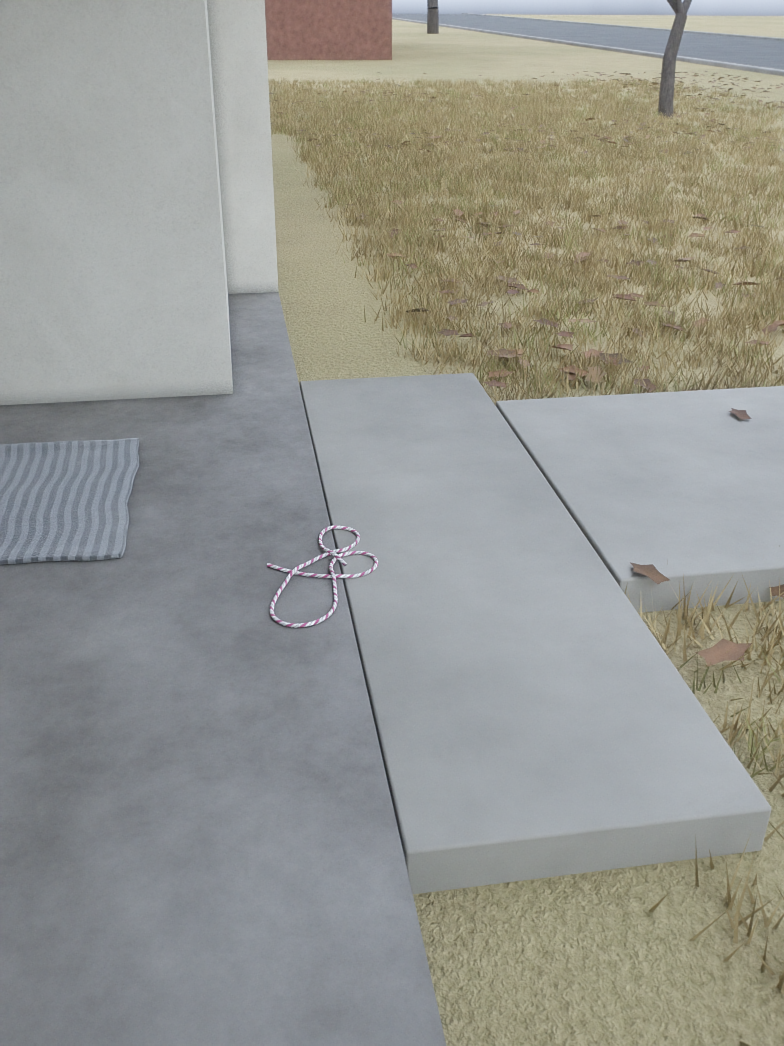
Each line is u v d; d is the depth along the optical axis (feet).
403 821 4.679
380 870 4.399
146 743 5.131
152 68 8.191
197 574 6.626
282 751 5.085
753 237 17.135
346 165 23.651
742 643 6.207
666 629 6.308
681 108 36.823
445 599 6.400
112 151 8.437
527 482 7.948
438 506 7.563
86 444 8.434
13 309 8.916
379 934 4.100
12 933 4.090
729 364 10.930
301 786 4.862
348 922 4.151
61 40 7.991
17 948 4.026
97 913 4.182
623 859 4.774
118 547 6.872
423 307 13.023
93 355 9.227
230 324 11.633
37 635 5.984
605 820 4.694
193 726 5.253
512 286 13.886
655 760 5.066
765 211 19.371
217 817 4.674
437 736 5.217
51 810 4.706
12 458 8.203
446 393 9.710
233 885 4.319
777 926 4.471
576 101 38.407
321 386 9.856
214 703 5.424
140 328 9.180
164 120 8.389
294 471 8.067
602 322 12.784
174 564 6.740
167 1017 3.760
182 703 5.422
